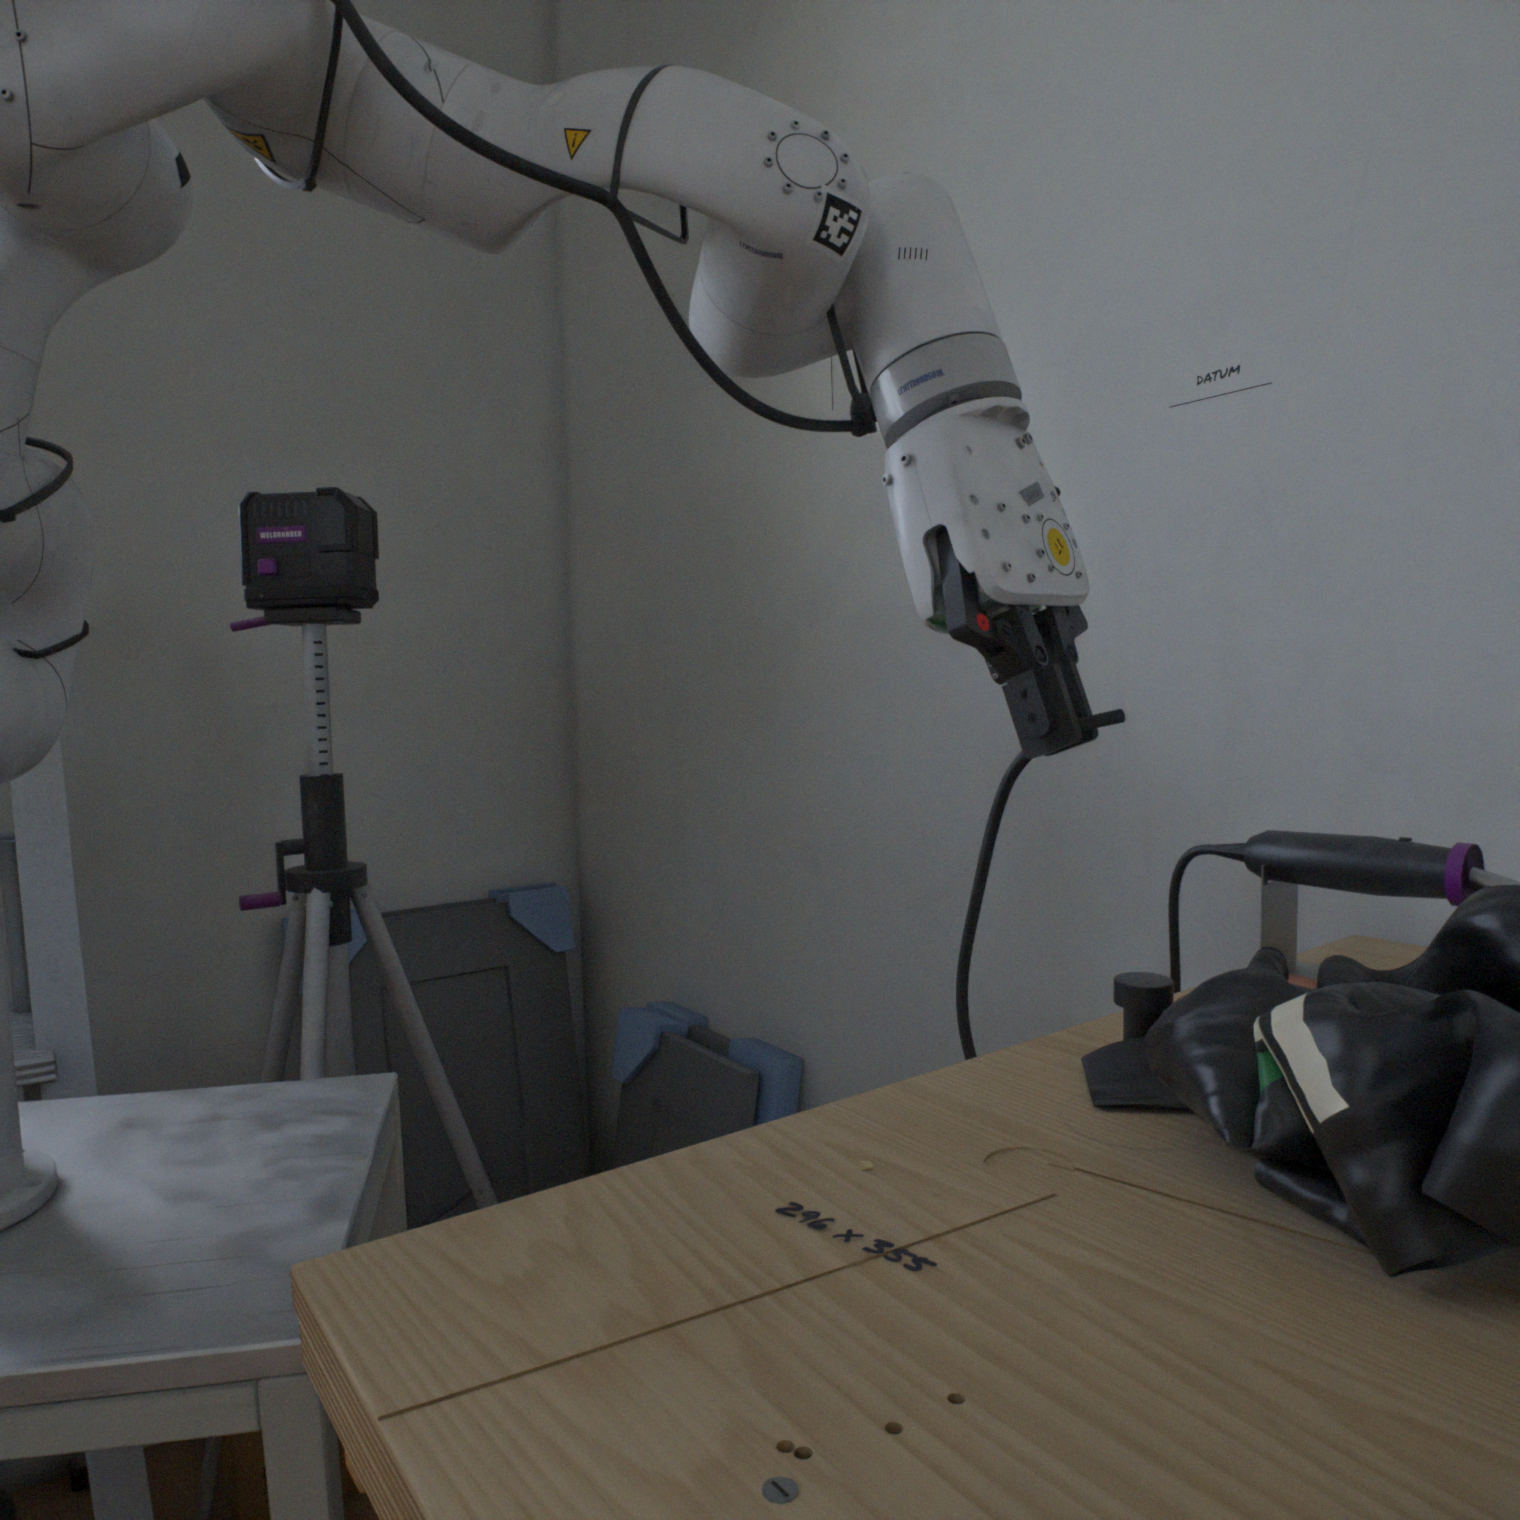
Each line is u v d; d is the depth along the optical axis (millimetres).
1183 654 892
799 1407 279
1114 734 953
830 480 1246
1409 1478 243
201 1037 1515
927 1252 356
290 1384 444
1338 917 799
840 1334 311
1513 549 688
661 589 1568
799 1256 355
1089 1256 349
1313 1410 269
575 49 1689
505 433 1739
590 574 1746
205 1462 1238
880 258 553
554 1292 337
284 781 1567
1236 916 867
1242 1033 409
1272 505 821
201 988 1513
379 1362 301
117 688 1437
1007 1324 313
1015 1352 300
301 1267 353
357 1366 299
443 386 1677
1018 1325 313
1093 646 965
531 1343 310
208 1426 439
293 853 1064
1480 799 714
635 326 1584
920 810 1159
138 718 1453
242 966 1544
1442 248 709
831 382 1234
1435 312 716
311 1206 564
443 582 1692
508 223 528
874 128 1149
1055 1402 277
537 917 1706
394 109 507
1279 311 805
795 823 1340
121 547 1432
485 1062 1650
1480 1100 308
